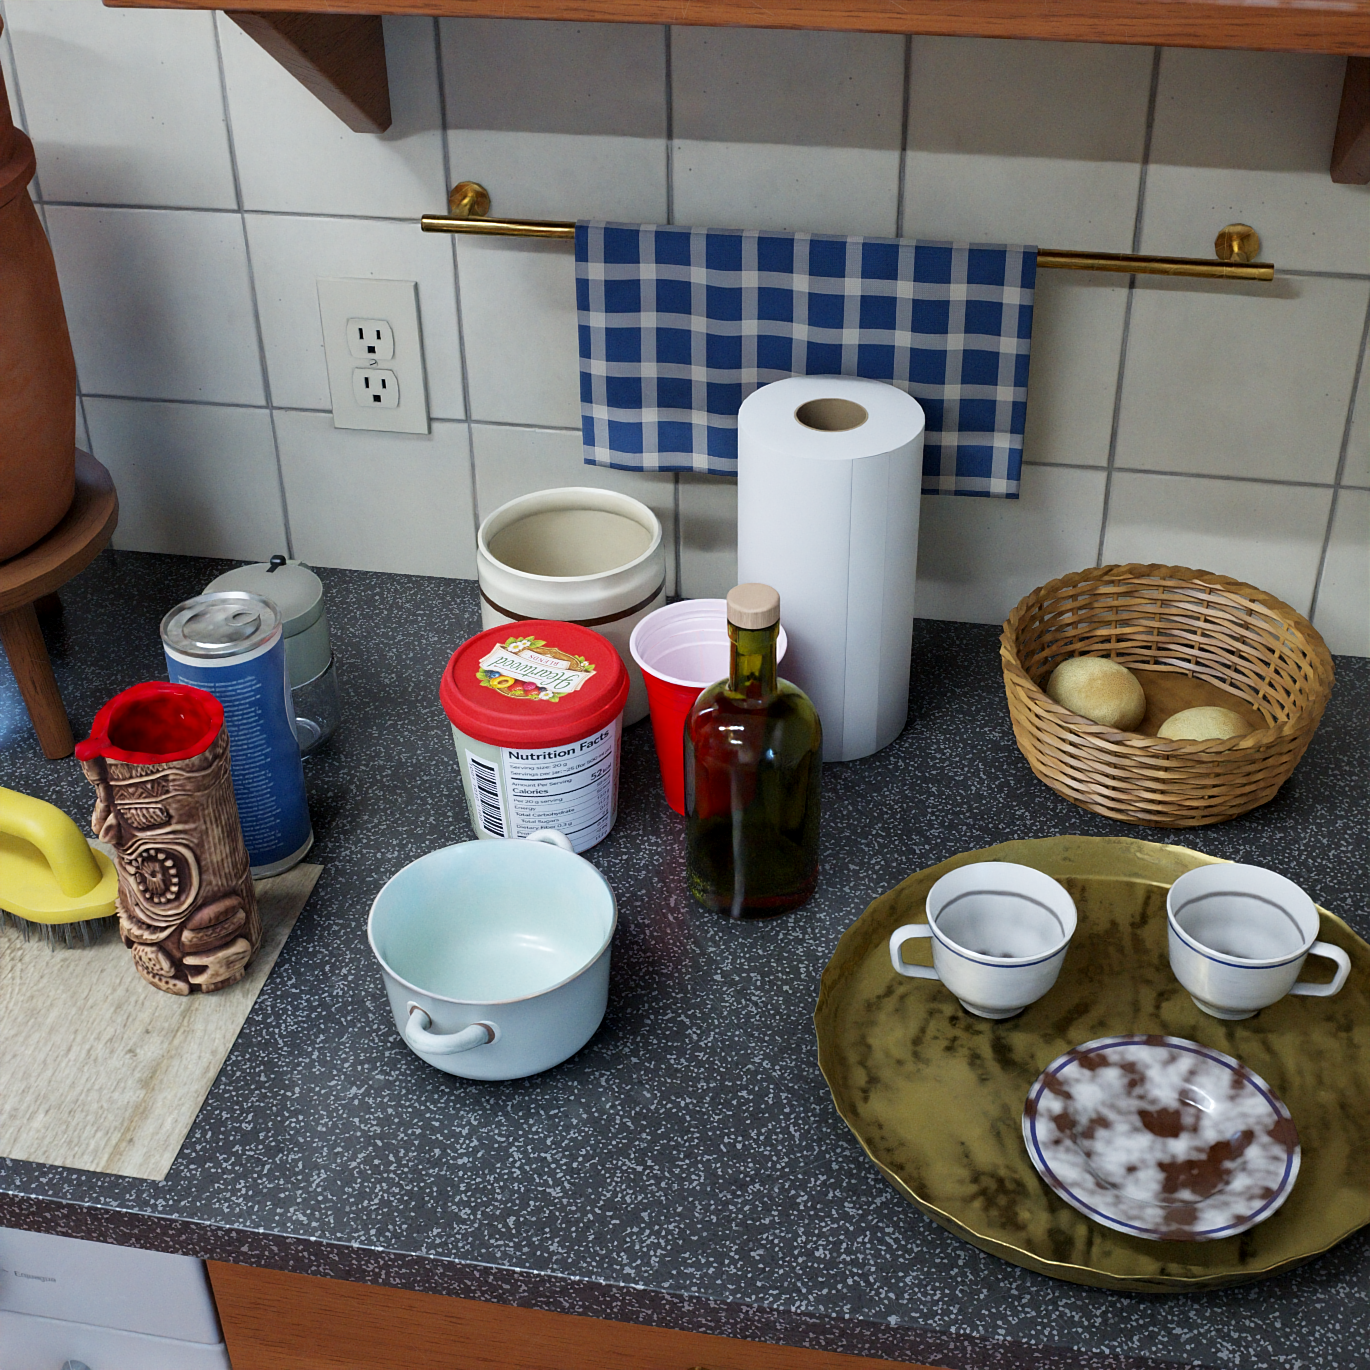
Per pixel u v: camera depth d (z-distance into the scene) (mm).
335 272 1375
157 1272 1068
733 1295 954
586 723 1165
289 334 1409
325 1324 1059
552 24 1247
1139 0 937
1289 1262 940
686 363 1306
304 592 1256
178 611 1163
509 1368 1050
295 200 1349
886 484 1193
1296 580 1372
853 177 1267
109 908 1144
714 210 1298
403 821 1259
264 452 1470
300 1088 1071
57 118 1346
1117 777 1216
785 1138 1036
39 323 1204
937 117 1235
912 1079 1067
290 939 1169
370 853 1234
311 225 1357
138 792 1052
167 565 1522
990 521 1391
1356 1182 1001
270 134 1325
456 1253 978
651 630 1238
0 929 1179
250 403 1448
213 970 1115
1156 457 1339
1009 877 1115
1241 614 1332
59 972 1147
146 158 1351
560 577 1257
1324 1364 914
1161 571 1344
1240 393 1301
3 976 1145
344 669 1401
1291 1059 1073
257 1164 1027
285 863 1216
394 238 1352
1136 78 1198
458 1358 1054
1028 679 1242
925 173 1257
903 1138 1033
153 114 1332
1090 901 1183
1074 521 1378
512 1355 1043
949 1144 1029
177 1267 1062
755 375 1304
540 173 1305
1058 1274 951
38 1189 1014
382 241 1355
